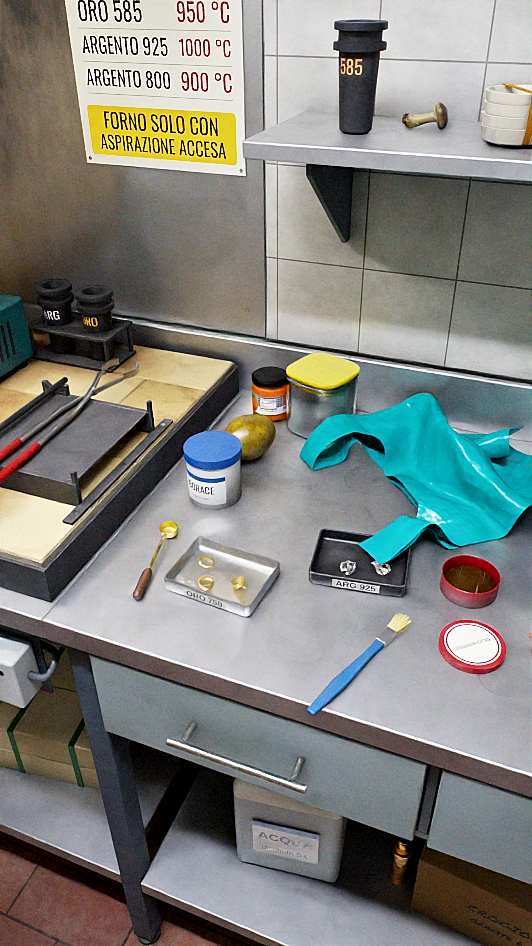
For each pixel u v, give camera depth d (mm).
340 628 898
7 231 1436
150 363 1348
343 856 1312
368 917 1228
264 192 1206
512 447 1211
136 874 1261
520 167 834
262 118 1141
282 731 856
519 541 1029
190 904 1248
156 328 1399
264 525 1063
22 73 1249
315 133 969
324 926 1217
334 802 894
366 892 1261
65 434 1075
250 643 879
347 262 1212
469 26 976
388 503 1103
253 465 1189
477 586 937
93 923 1449
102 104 1223
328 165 1013
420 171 876
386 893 1259
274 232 1231
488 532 1041
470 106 1026
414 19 995
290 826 1193
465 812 810
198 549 1013
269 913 1235
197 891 1265
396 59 1029
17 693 990
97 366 1325
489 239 1110
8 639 994
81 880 1517
